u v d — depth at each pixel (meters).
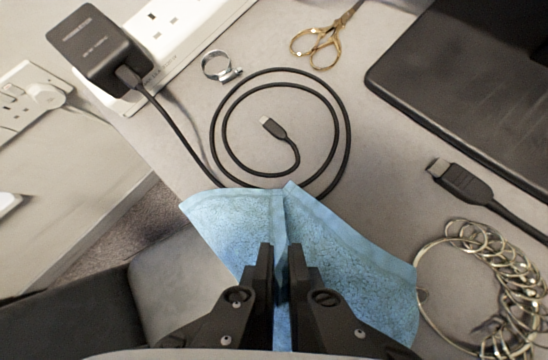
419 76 0.199
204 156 0.215
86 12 0.182
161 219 0.978
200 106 0.229
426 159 0.193
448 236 0.173
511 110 0.184
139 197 1.000
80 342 0.349
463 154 0.191
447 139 0.188
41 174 0.607
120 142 0.725
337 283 0.119
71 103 0.538
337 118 0.207
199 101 0.230
